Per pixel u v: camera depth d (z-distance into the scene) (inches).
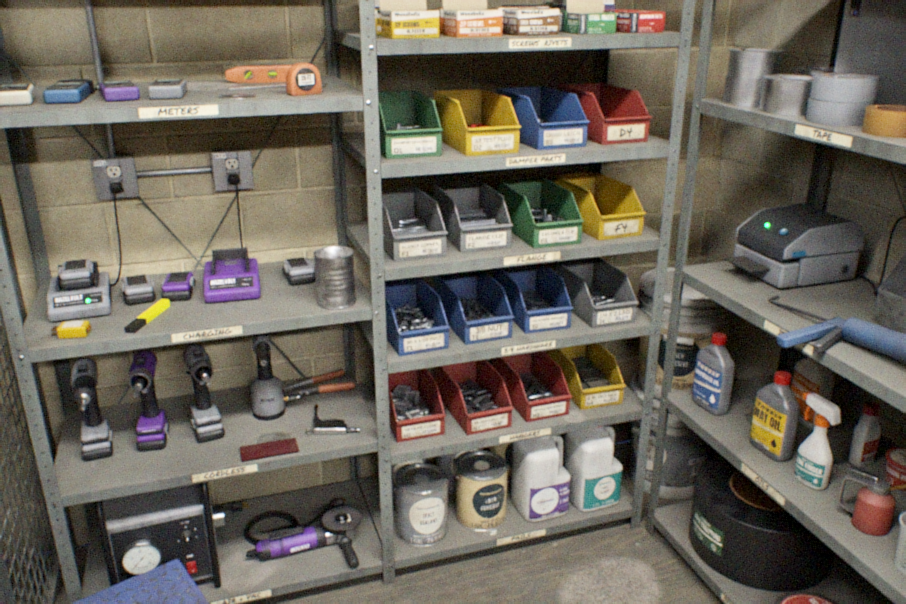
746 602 85.23
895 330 71.64
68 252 85.76
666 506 100.77
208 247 90.31
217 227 88.83
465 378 99.46
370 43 69.91
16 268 84.45
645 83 100.29
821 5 87.68
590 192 96.21
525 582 92.56
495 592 91.05
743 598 85.78
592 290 99.16
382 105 84.90
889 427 85.73
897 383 62.57
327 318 77.99
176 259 89.73
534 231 83.12
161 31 80.97
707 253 112.90
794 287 82.10
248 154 85.94
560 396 92.48
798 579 86.11
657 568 94.76
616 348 113.81
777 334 73.39
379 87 89.97
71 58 79.32
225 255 85.41
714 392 88.18
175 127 84.65
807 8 89.66
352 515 94.34
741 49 77.59
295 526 96.68
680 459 104.65
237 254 85.69
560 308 88.35
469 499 94.85
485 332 86.14
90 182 83.94
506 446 103.49
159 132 84.40
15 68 78.22
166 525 82.63
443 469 102.36
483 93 86.31
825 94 66.00
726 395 88.05
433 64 90.97
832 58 84.67
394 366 82.27
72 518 96.83
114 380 92.34
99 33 79.31
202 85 78.61
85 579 88.50
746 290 81.31
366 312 79.09
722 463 95.70
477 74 93.02
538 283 97.70
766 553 85.12
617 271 93.75
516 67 94.21
